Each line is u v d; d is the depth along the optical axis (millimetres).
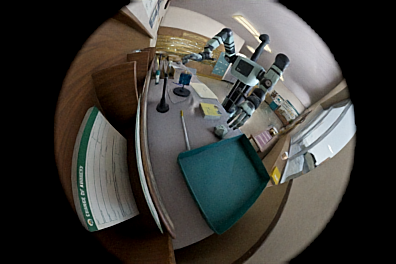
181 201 178
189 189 186
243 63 508
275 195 328
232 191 237
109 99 103
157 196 125
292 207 144
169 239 59
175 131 296
